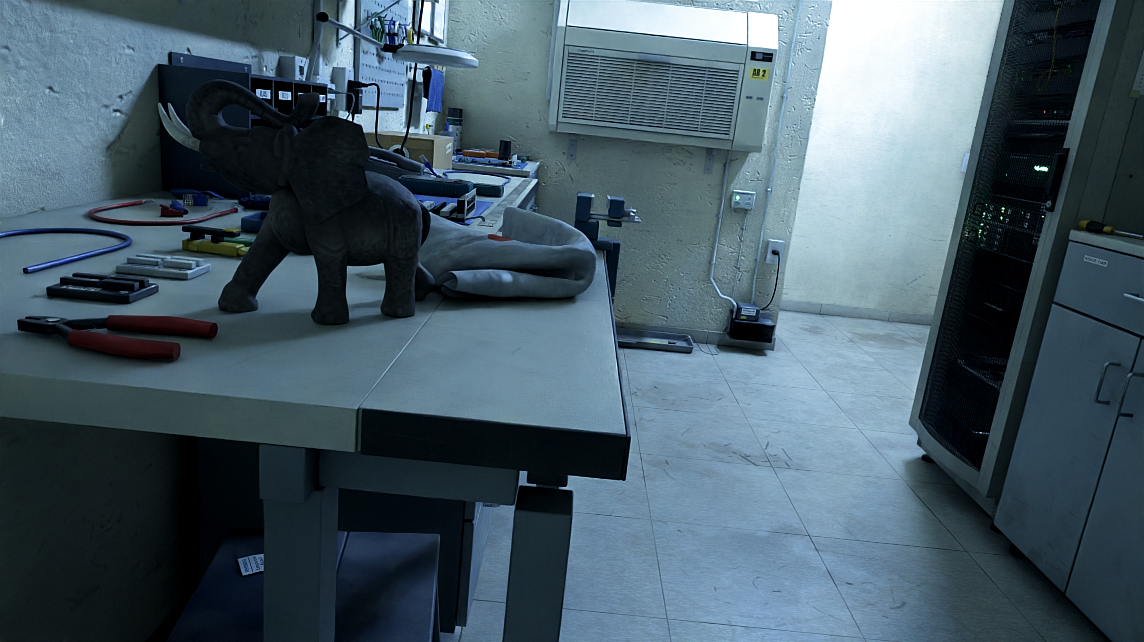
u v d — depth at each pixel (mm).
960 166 4826
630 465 2529
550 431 488
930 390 2667
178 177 1306
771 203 3893
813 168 4844
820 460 2729
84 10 1069
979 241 2580
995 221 2498
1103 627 1768
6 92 941
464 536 1448
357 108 2163
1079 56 2120
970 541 2263
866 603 1900
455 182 1645
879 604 1902
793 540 2163
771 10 3664
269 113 633
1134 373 1721
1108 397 1828
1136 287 1775
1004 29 2450
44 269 736
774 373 3686
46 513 1098
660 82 3542
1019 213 2364
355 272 859
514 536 529
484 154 3492
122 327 577
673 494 2360
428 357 599
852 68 4690
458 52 1804
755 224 3921
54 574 1131
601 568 1930
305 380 525
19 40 954
